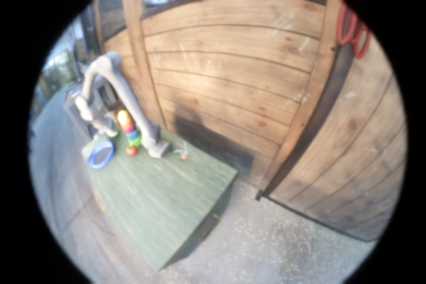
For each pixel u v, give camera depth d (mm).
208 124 916
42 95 3845
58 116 2216
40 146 1335
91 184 984
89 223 707
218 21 415
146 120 488
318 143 434
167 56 705
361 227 458
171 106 1051
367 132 272
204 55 573
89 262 455
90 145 643
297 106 481
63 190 854
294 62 379
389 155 224
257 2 289
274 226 809
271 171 805
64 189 866
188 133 1168
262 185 969
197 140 1152
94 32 906
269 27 347
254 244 730
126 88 371
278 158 701
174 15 475
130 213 399
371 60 155
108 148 622
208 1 360
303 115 469
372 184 323
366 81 202
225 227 828
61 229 544
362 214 421
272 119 603
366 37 119
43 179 855
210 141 1038
